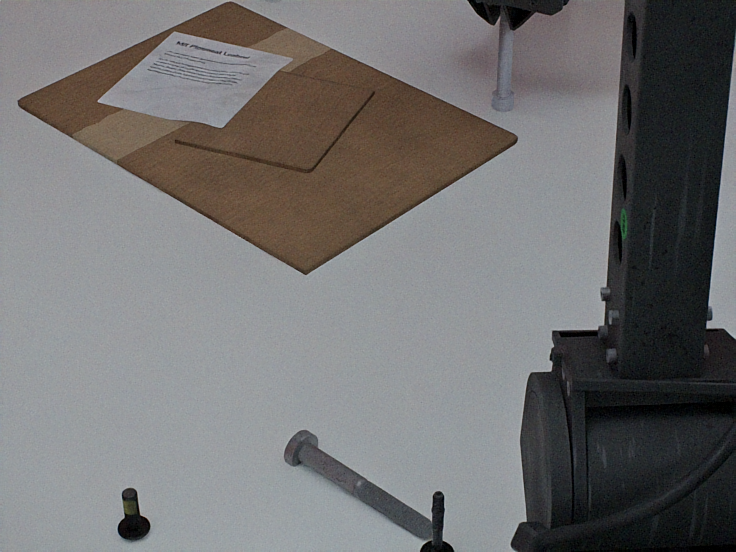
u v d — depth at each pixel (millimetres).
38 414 894
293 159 1084
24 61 1207
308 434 856
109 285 987
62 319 961
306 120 1123
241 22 1244
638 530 619
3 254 1014
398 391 905
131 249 1016
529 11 1081
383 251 1011
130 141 1110
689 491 585
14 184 1076
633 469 609
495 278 988
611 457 609
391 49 1216
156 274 995
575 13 1256
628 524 588
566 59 1200
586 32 1232
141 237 1027
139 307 969
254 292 980
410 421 886
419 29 1240
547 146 1106
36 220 1043
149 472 856
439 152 1094
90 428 884
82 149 1110
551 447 608
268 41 1220
